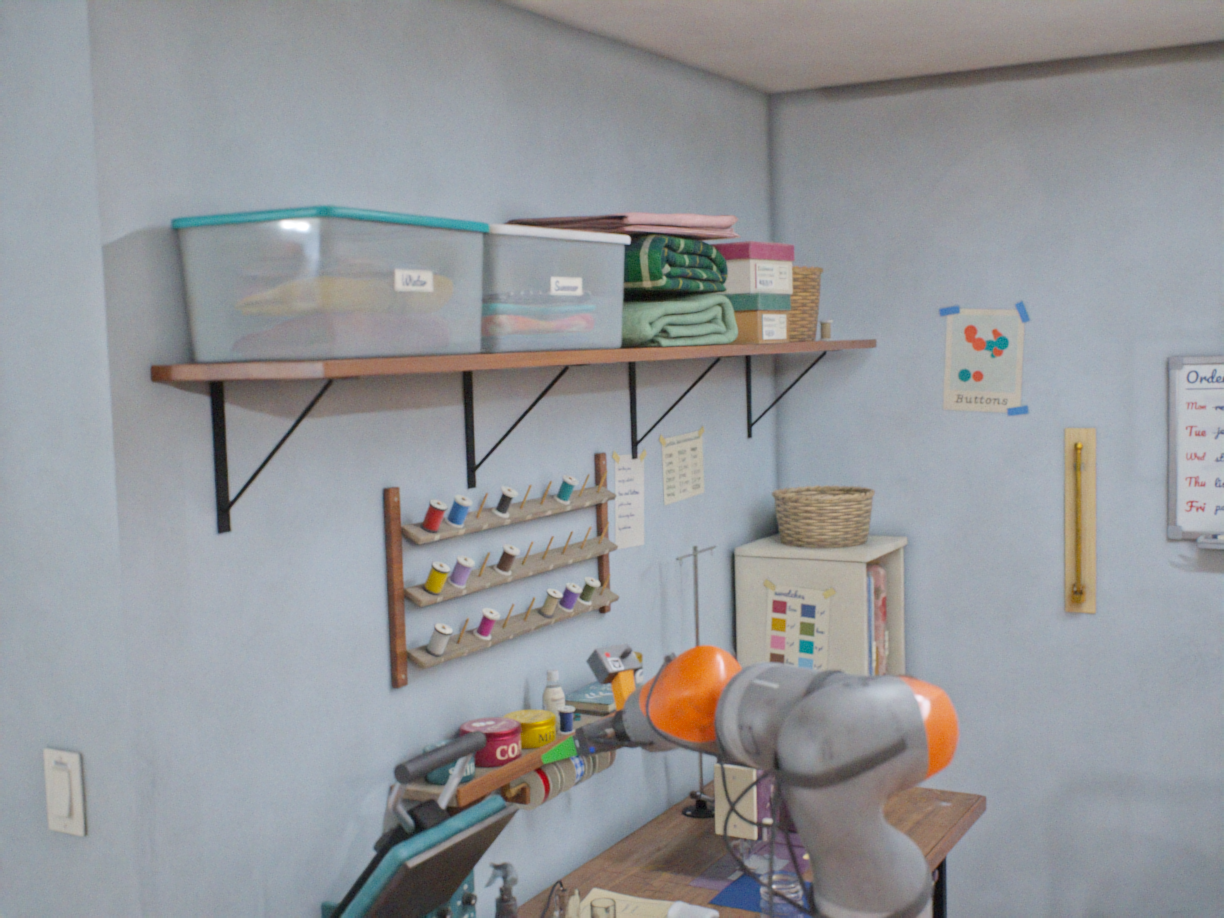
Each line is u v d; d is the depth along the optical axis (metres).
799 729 1.615
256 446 2.125
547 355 2.258
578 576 2.948
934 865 2.950
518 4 2.691
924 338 3.625
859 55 3.281
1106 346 3.415
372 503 2.363
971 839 3.682
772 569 3.528
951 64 3.425
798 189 3.751
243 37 2.088
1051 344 3.476
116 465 1.898
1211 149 3.267
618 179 3.067
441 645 2.440
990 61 3.401
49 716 2.000
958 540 3.629
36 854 2.039
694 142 3.383
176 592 1.993
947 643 3.667
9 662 2.031
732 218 2.797
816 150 3.718
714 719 1.900
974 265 3.549
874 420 3.708
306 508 2.223
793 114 3.740
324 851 2.273
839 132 3.684
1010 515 3.561
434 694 2.522
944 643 3.671
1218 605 3.346
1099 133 3.380
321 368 1.801
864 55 3.282
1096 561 3.471
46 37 1.884
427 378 2.489
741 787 2.776
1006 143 3.485
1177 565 3.382
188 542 2.011
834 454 3.768
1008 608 3.584
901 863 1.642
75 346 1.909
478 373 2.623
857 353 3.714
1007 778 3.623
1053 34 3.110
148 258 1.939
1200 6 2.879
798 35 3.042
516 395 2.735
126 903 1.958
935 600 3.672
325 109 2.247
